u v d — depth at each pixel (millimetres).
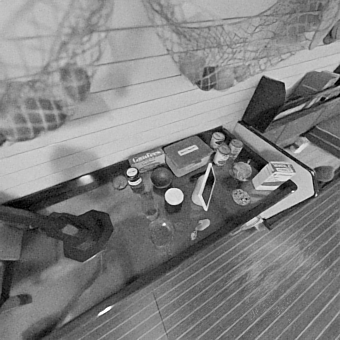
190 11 430
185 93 637
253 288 1140
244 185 734
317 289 1130
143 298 1114
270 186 680
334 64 1059
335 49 923
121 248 560
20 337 418
